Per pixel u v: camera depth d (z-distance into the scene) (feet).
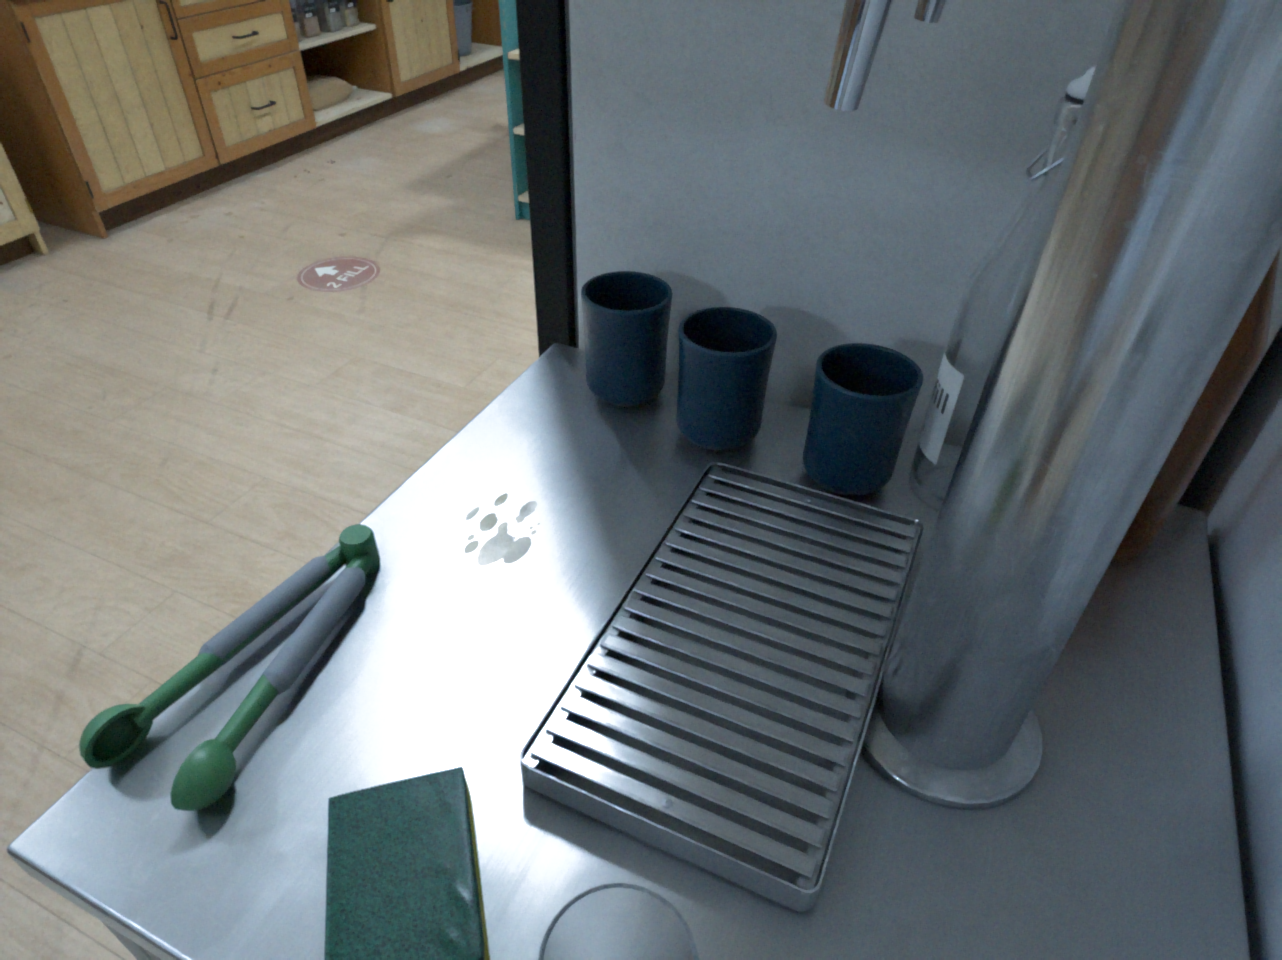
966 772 1.533
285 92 12.181
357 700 1.670
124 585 5.886
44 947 4.044
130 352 8.311
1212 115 0.815
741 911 1.366
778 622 1.838
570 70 2.346
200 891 1.375
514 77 10.037
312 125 12.786
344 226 10.815
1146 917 1.370
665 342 2.382
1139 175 0.879
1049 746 1.616
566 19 2.266
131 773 1.537
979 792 1.511
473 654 1.764
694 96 2.201
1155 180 0.870
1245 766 1.637
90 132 9.824
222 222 10.845
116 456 7.017
